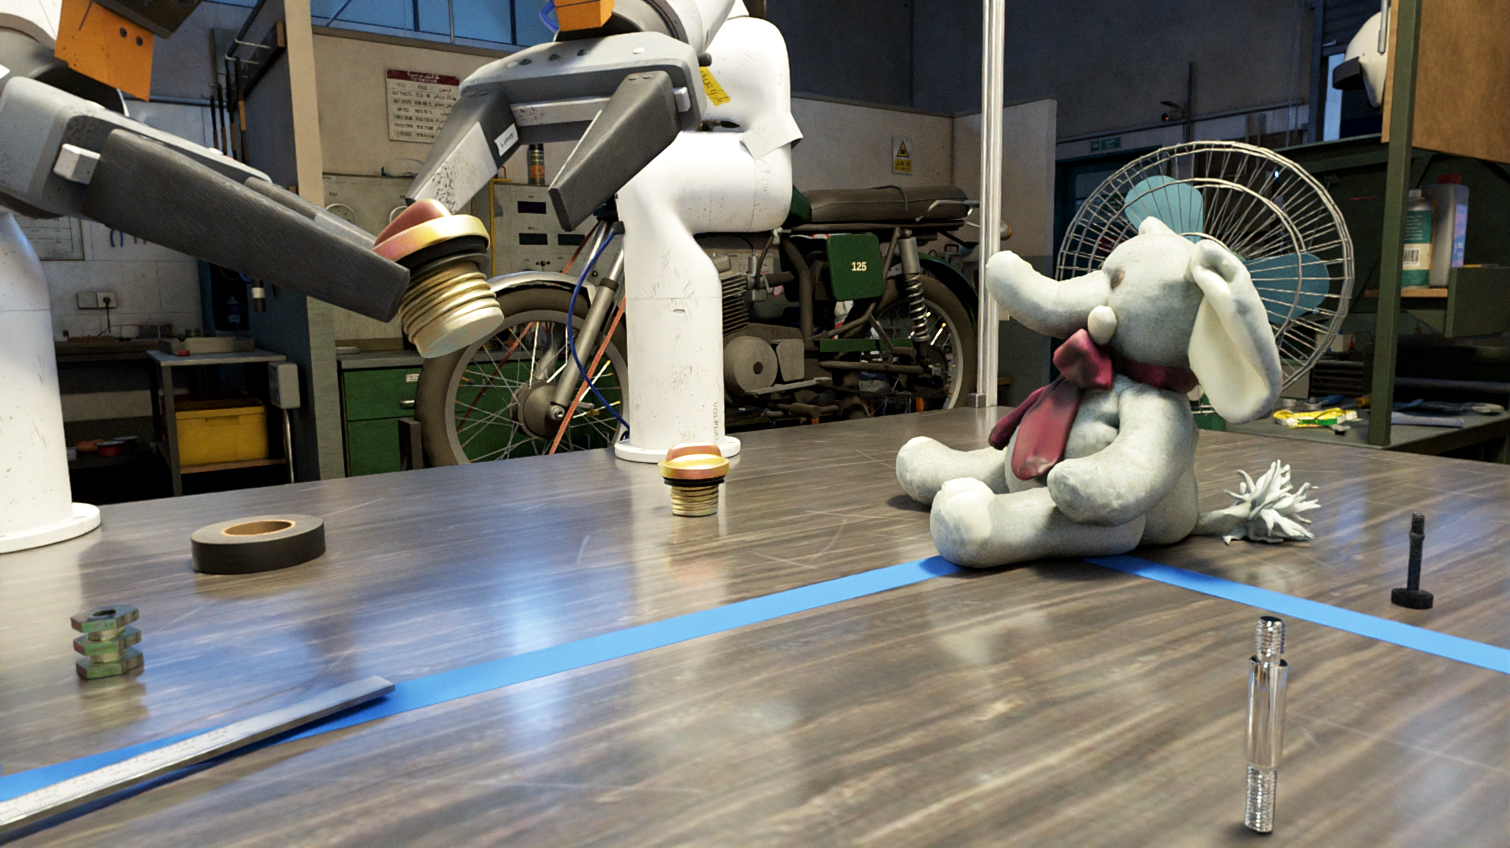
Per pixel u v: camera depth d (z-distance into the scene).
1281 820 0.287
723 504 0.726
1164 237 0.578
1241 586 0.509
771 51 0.890
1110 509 0.517
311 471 3.372
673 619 0.471
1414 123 1.602
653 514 0.696
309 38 3.097
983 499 0.530
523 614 0.482
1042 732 0.346
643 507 0.719
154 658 0.430
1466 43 1.691
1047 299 0.593
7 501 0.624
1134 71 6.982
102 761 0.334
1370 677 0.390
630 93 0.427
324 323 3.206
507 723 0.360
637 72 0.449
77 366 5.371
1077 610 0.476
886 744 0.339
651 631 0.455
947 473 0.682
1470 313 1.794
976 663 0.411
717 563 0.568
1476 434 1.878
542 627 0.463
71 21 0.345
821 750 0.335
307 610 0.493
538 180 4.192
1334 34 5.785
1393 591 0.480
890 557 0.575
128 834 0.289
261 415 3.594
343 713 0.370
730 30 0.888
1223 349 0.533
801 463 0.893
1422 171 4.022
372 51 3.857
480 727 0.357
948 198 2.853
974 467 0.680
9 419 0.622
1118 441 0.551
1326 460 0.870
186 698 0.387
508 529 0.658
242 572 0.559
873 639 0.441
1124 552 0.564
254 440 3.589
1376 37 1.896
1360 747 0.332
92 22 0.344
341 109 3.812
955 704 0.371
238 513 0.719
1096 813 0.293
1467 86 1.712
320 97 3.763
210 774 0.325
